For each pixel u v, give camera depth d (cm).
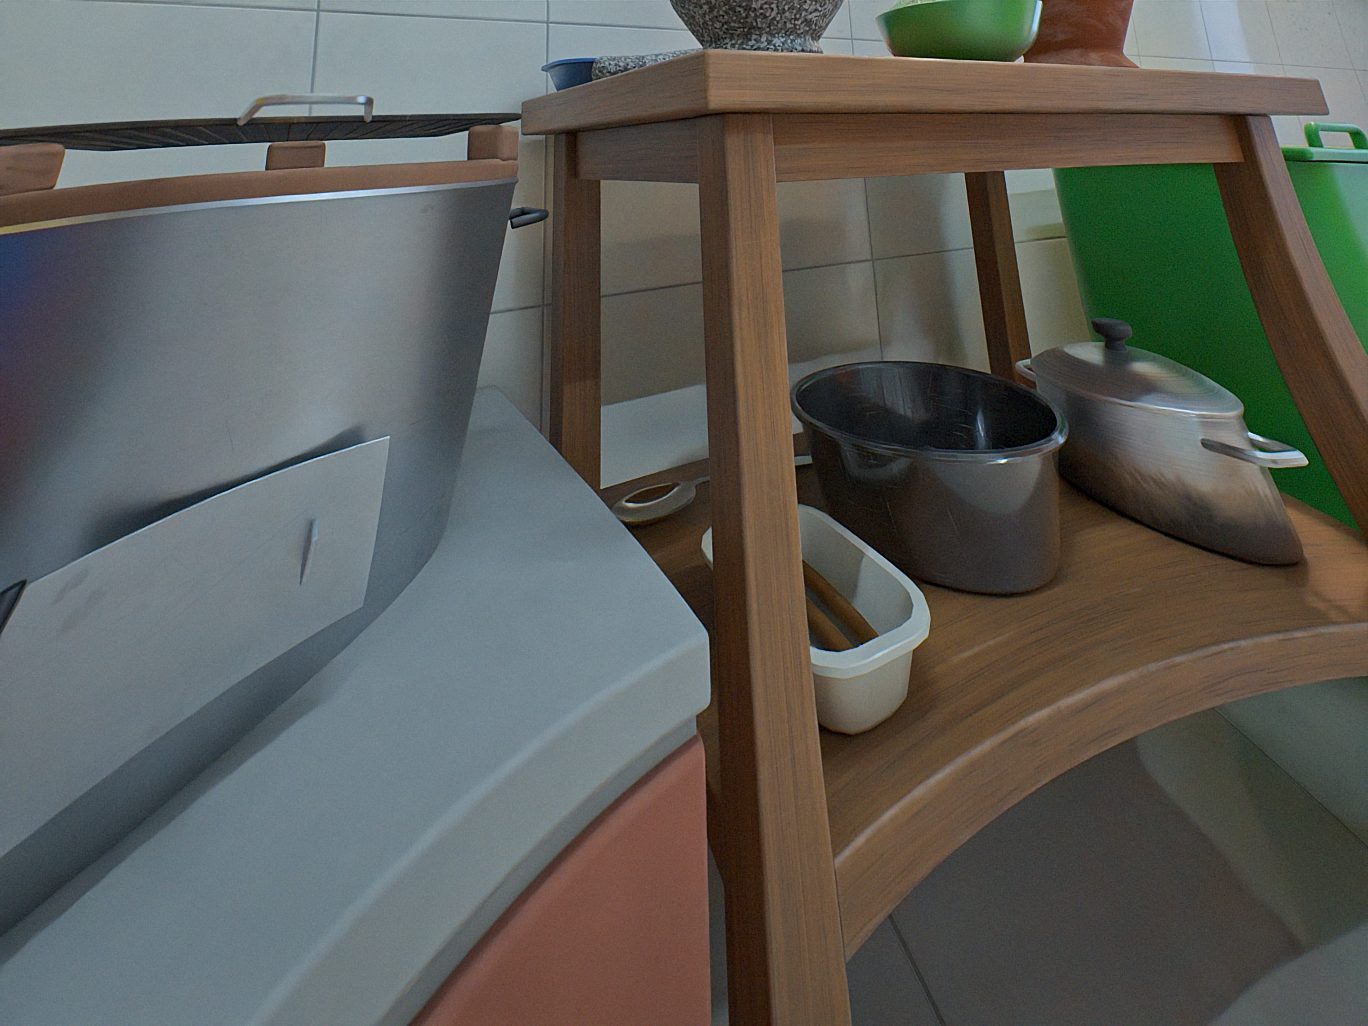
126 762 38.0
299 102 28.4
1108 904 67.8
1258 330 95.6
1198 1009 65.4
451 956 34.3
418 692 38.7
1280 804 78.0
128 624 36.7
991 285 106.9
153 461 37.7
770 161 50.8
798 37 59.7
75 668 36.2
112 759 36.5
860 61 52.8
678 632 39.5
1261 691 61.9
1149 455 72.2
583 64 76.8
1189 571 68.0
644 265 90.1
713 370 48.7
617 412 85.1
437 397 45.7
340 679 40.6
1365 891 75.1
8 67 67.2
